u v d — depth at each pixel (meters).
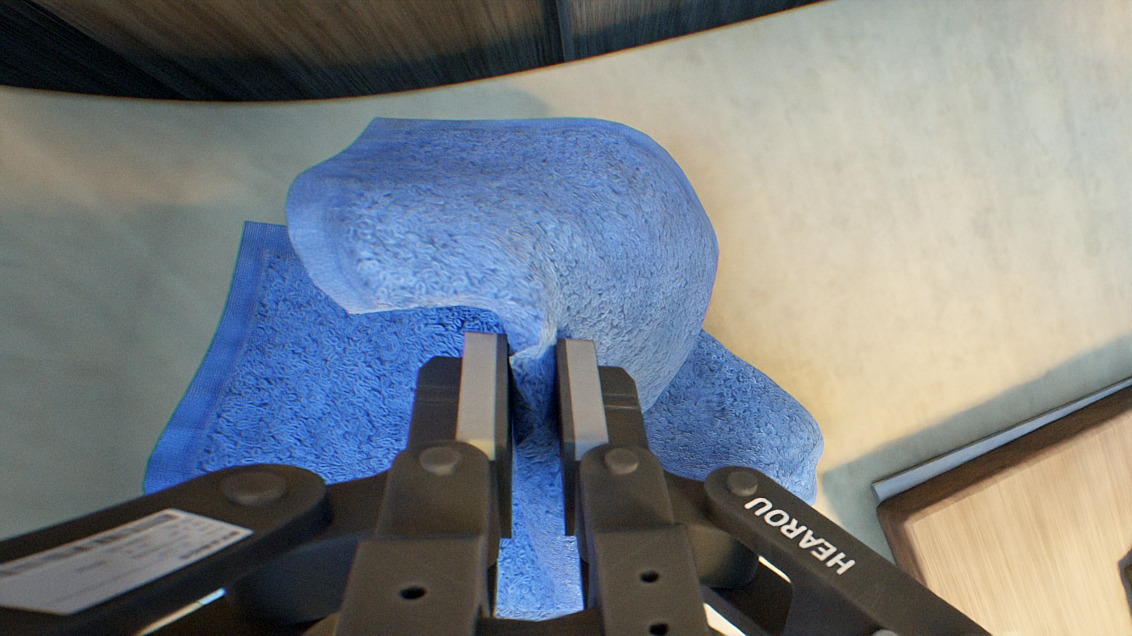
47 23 0.221
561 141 0.180
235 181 0.207
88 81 0.241
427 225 0.134
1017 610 0.277
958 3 0.265
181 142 0.203
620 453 0.120
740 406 0.238
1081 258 0.301
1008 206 0.286
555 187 0.162
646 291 0.181
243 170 0.207
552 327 0.141
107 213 0.202
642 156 0.189
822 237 0.262
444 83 0.259
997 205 0.284
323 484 0.102
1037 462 0.269
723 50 0.240
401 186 0.142
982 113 0.275
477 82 0.219
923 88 0.266
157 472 0.185
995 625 0.275
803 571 0.114
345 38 0.219
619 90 0.232
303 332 0.193
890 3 0.257
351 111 0.211
